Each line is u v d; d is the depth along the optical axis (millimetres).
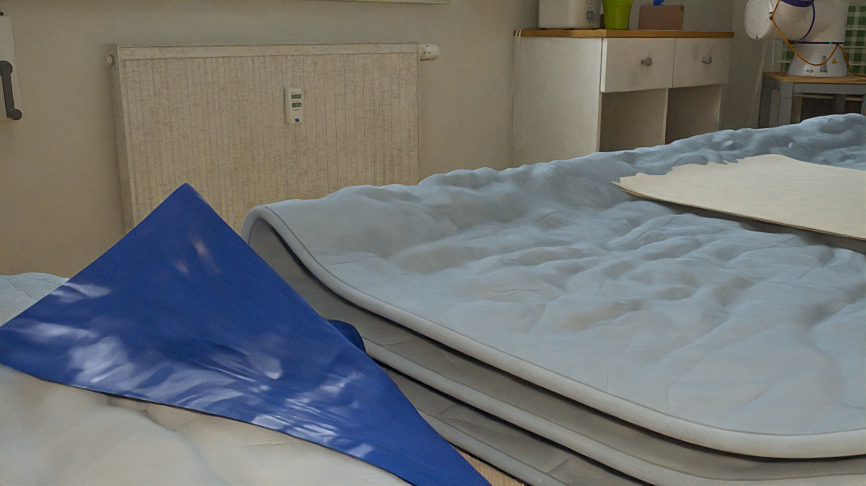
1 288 498
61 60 1790
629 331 531
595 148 2580
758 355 468
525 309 567
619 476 482
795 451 355
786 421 377
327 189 2244
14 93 1693
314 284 726
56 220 1851
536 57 2699
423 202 771
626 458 435
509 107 2813
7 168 1757
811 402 389
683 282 637
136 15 1884
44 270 1854
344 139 2250
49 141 1807
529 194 853
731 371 450
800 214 799
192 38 1989
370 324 633
